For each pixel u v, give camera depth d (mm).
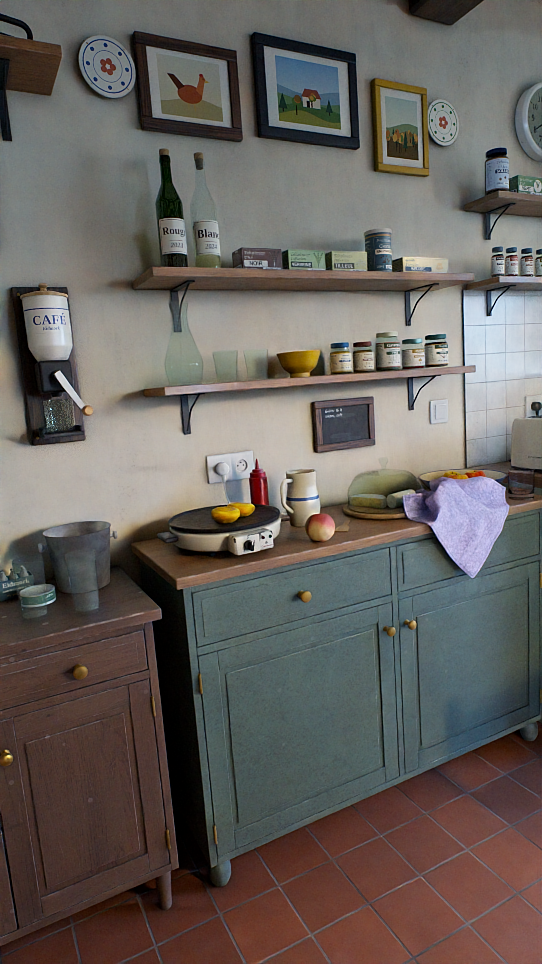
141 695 1393
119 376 1697
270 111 1797
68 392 1489
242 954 1376
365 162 1984
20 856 1306
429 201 2120
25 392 1575
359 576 1640
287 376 1940
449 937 1381
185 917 1484
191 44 1664
